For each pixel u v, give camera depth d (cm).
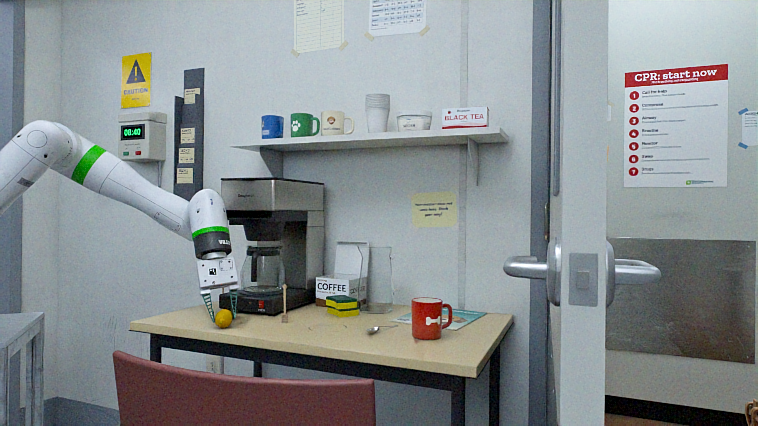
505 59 162.4
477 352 116.2
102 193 146.2
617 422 256.8
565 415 53.9
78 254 239.4
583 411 53.4
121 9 229.4
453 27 169.2
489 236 164.1
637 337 262.1
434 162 171.5
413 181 174.4
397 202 176.6
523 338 159.7
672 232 256.6
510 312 161.3
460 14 168.3
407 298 174.9
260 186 154.3
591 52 53.3
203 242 138.9
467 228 166.9
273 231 160.4
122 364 75.2
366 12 181.7
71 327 241.0
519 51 160.8
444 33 170.4
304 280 171.0
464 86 167.3
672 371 256.2
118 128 216.1
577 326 53.6
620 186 266.0
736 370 245.7
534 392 157.2
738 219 245.7
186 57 214.3
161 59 219.8
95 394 234.4
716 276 248.8
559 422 55.4
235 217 165.9
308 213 171.1
